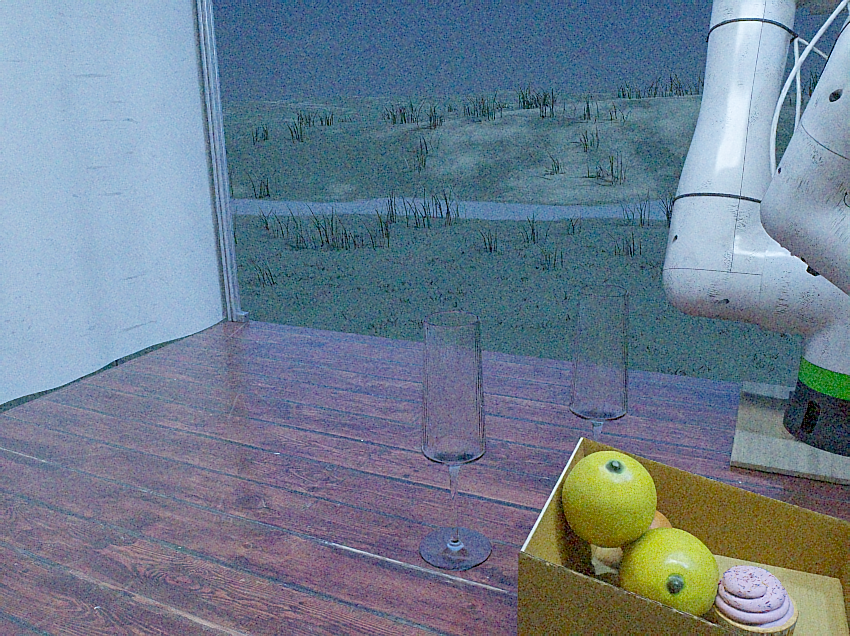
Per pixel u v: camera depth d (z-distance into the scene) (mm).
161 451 895
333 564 665
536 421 955
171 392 1084
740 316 878
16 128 1010
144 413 1010
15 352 1062
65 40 1074
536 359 1187
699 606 522
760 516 626
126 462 868
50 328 1094
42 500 784
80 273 1137
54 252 1088
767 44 883
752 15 886
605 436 907
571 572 493
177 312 1335
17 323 1057
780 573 623
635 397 1024
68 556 682
